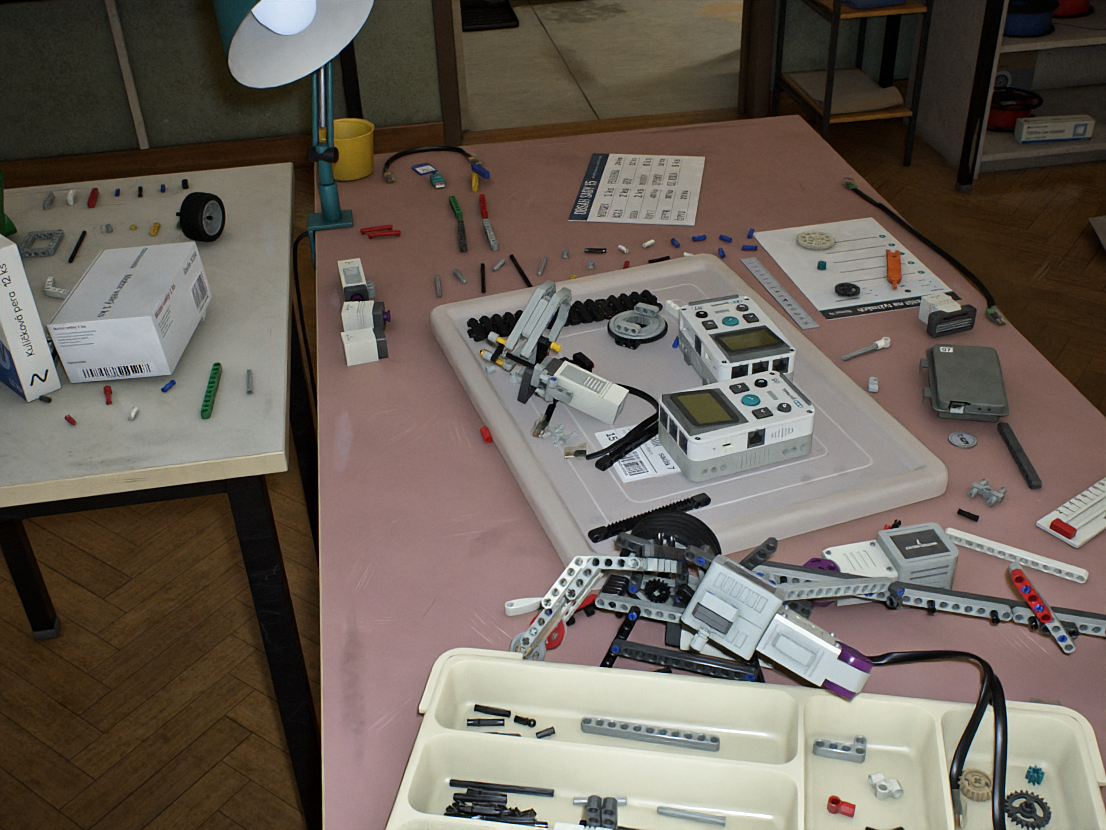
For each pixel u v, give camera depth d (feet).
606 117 12.276
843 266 4.179
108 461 3.332
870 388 3.495
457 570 2.903
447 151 5.215
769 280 4.107
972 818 2.248
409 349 3.797
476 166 4.936
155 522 6.899
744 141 5.206
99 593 6.401
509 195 4.794
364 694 2.575
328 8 3.680
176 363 3.700
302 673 3.958
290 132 11.218
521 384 3.395
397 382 3.634
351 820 2.303
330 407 3.528
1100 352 8.140
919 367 3.613
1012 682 2.546
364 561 2.941
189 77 10.778
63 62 10.517
